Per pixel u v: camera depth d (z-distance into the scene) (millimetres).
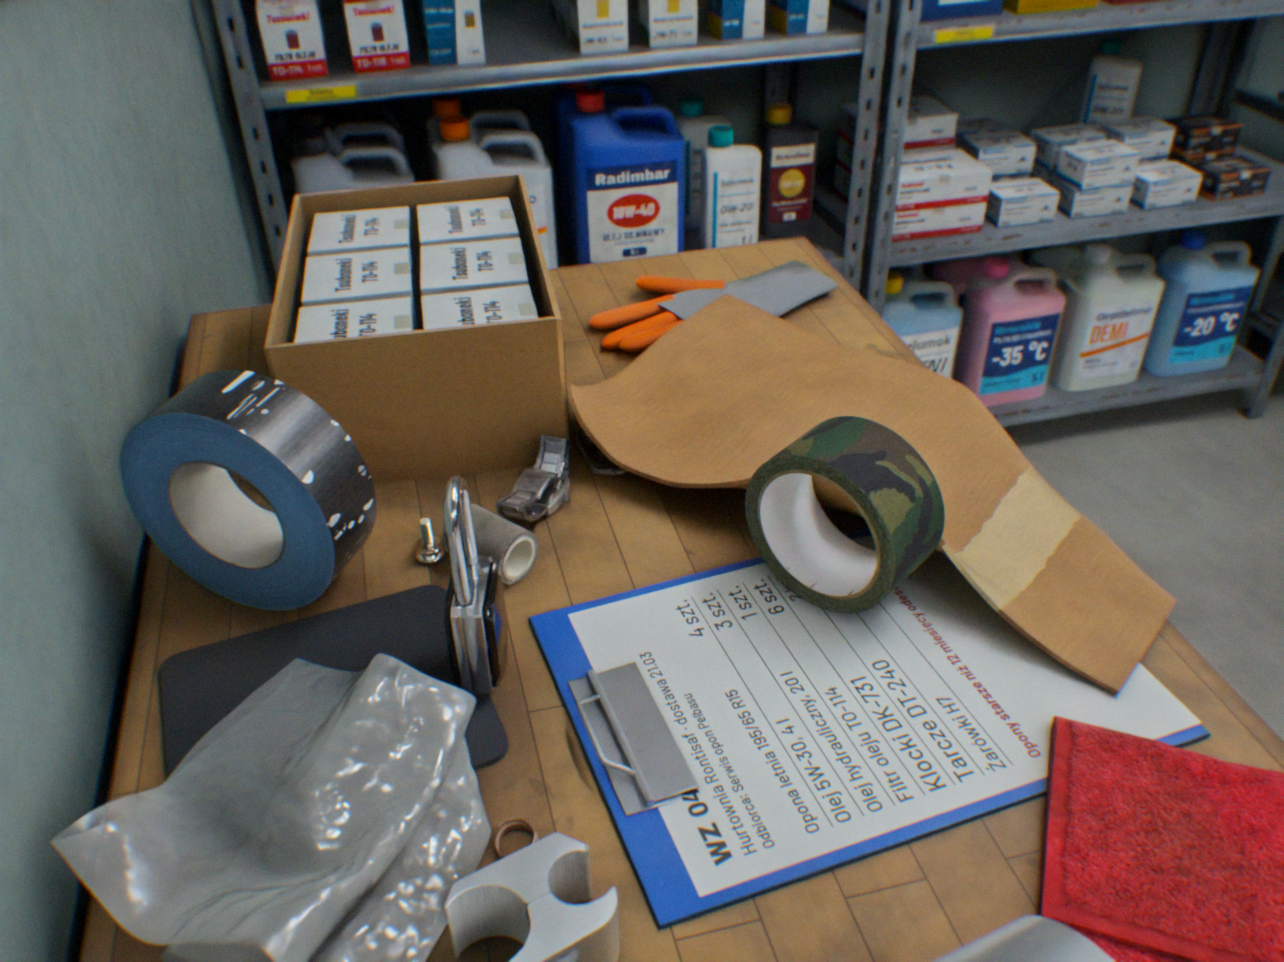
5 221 614
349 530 648
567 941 459
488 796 569
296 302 862
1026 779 566
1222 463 2305
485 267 857
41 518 593
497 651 598
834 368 891
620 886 525
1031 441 2388
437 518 763
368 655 650
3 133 635
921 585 690
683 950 497
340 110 1894
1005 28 1778
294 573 659
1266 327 2450
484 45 1721
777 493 680
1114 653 632
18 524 559
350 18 1560
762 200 1993
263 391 631
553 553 729
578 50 1680
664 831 546
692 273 1076
